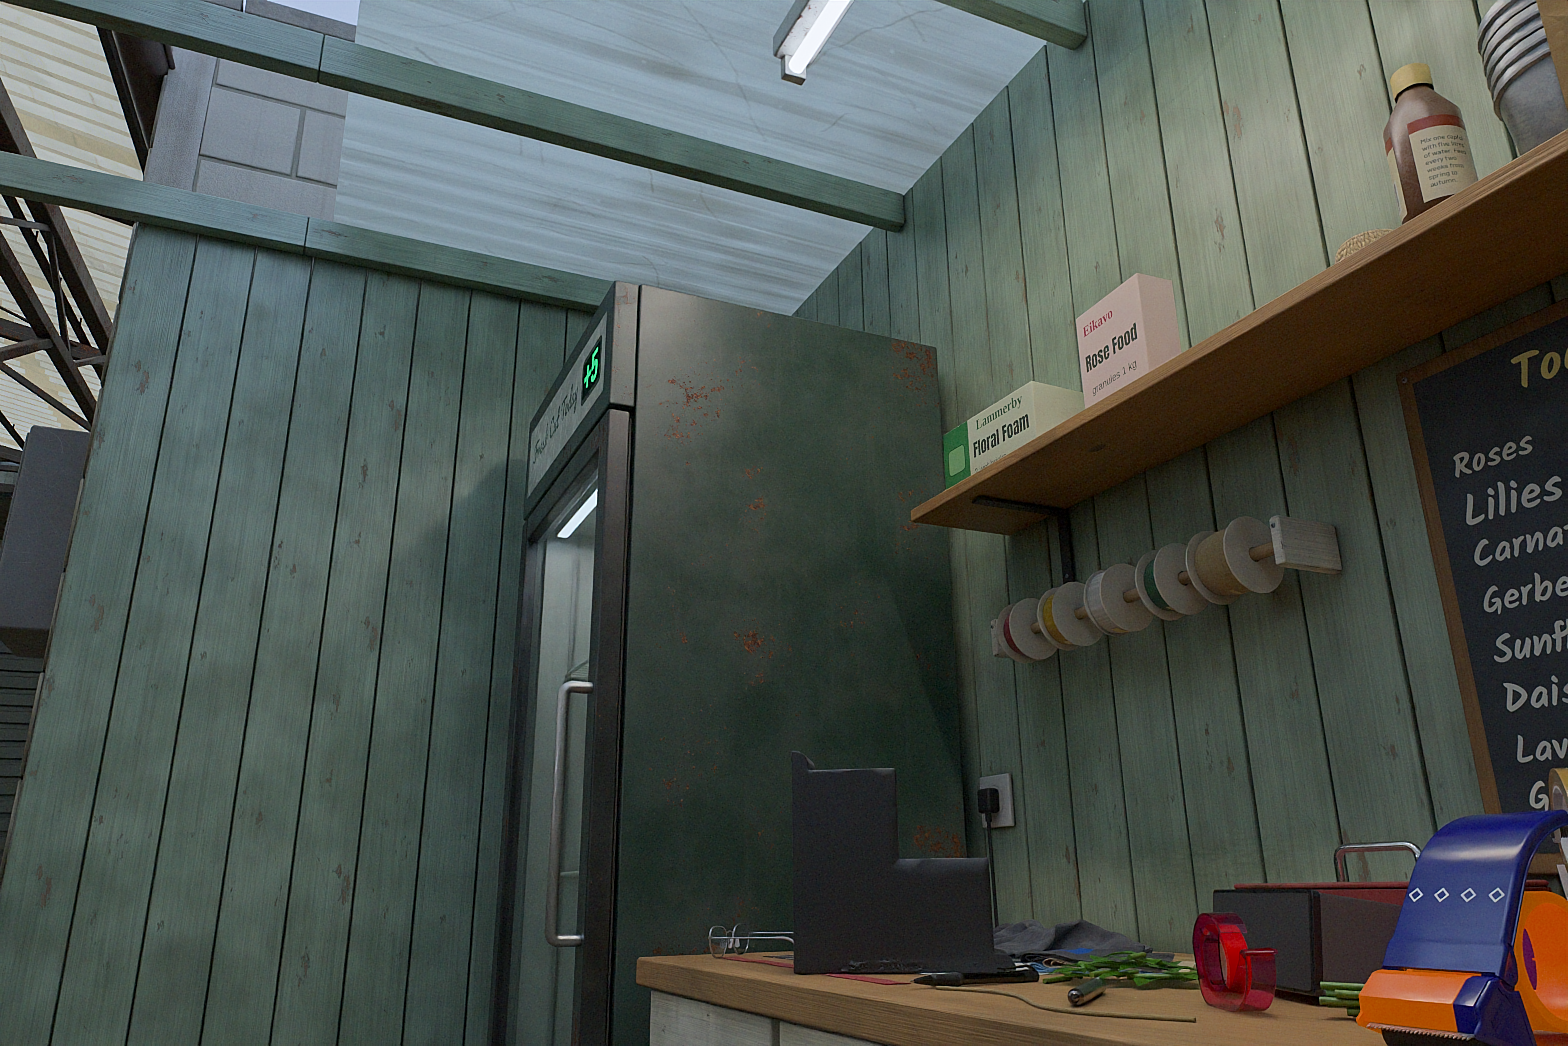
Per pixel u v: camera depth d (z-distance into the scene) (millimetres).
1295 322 1200
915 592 1965
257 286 2455
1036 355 1924
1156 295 1505
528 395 2650
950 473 1809
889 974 1164
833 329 2061
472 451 2551
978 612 1987
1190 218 1616
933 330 2261
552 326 2731
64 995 1947
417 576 2415
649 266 2781
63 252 3360
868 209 2399
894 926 1178
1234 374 1321
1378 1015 597
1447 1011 563
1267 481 1426
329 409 2443
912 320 2349
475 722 2376
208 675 2188
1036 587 1841
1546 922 664
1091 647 1697
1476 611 1135
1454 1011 560
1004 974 1037
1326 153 1405
